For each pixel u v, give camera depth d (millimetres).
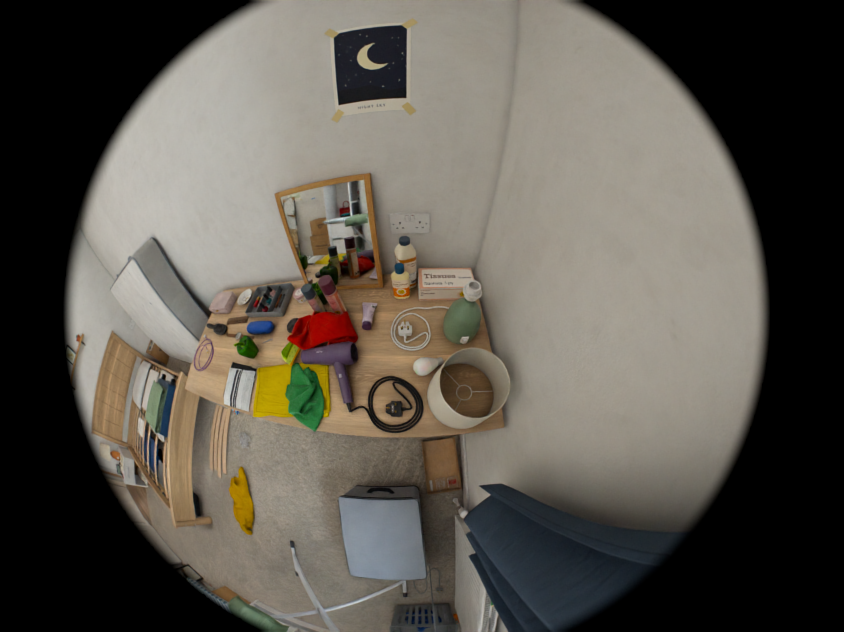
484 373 615
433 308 769
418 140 433
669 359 93
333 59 184
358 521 596
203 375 554
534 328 423
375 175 522
